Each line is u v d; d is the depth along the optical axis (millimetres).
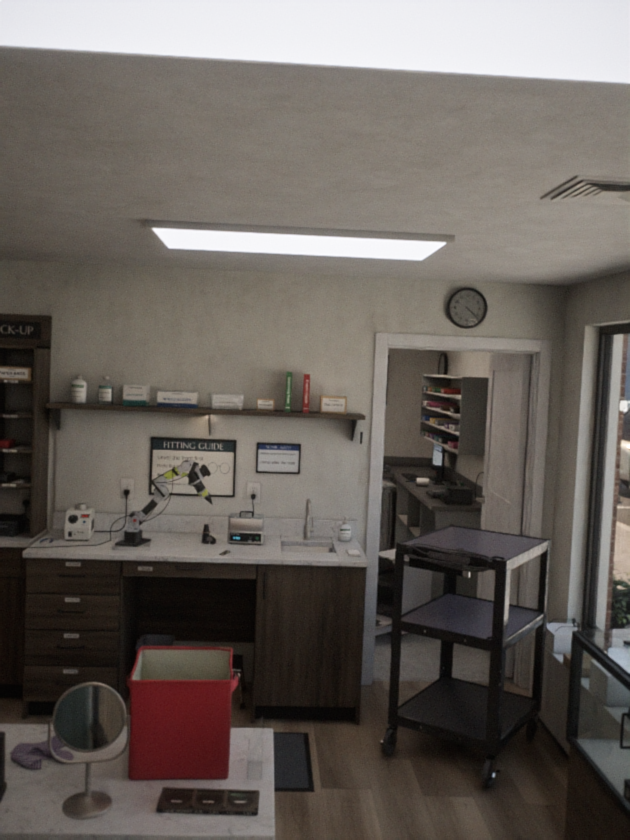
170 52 1379
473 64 1377
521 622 4148
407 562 4111
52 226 3458
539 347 4921
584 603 4691
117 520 4854
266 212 2941
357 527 4951
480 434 6336
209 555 4329
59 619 4295
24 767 2308
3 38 1347
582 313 4668
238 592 4909
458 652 5648
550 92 1575
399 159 2124
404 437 8691
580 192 2381
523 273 4406
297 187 2507
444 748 4201
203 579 4894
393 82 1556
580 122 1753
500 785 3846
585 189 2339
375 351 4874
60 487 4836
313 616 4361
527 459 5040
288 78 1557
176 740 2259
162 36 1312
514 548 4079
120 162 2280
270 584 4339
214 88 1631
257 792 2192
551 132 1834
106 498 4853
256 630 4351
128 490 4829
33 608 4284
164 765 2262
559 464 4942
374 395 4889
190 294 4815
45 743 2447
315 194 2598
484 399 6321
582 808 3052
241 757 2419
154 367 4831
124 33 1306
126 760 2373
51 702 4400
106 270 4783
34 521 4576
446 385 7932
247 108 1751
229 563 4323
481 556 3827
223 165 2266
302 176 2359
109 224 3346
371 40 1294
